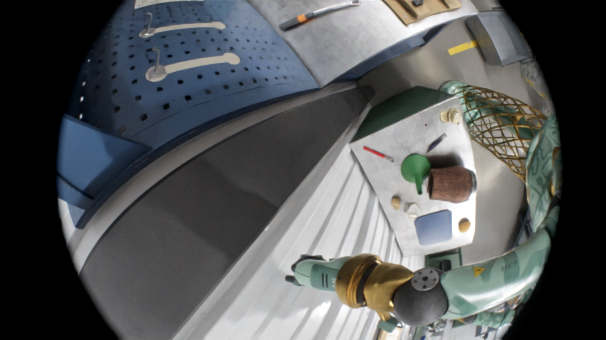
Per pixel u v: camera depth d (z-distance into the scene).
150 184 0.145
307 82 0.446
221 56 0.232
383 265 0.121
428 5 0.174
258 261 0.223
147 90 0.119
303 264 0.184
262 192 0.155
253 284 0.193
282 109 0.402
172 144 0.154
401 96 0.847
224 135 0.261
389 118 0.559
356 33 0.357
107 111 0.065
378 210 0.672
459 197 0.344
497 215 0.916
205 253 0.096
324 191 0.390
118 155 0.069
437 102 0.372
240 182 0.140
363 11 0.298
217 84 0.215
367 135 0.540
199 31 0.195
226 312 0.143
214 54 0.220
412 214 0.607
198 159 0.115
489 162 0.838
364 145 0.562
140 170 0.121
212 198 0.116
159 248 0.069
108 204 0.079
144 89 0.114
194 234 0.095
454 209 0.485
